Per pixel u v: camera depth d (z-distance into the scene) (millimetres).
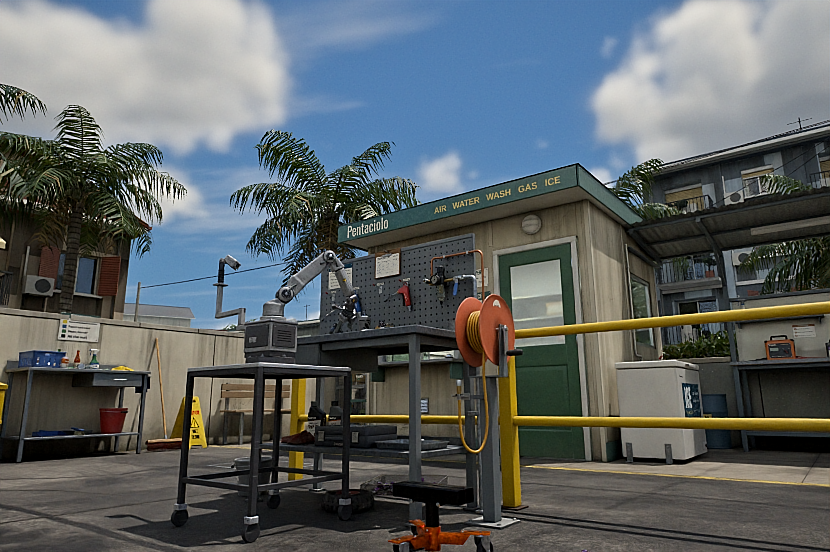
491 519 2442
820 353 5981
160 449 6711
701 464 4626
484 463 2507
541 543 2112
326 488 3523
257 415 2265
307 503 3001
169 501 3102
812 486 3425
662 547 2039
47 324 6105
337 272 2884
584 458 5015
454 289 2983
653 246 6741
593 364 5122
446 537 1879
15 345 5843
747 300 6471
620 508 2783
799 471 4123
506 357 2592
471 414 2826
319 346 2946
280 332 2618
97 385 5877
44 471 4572
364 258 3544
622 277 5995
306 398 8843
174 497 3219
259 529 2200
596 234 5511
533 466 4579
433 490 1876
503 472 2849
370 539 2198
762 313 2300
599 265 5456
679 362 4891
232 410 7347
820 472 4057
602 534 2245
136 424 6710
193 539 2224
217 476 2640
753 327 6390
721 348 7064
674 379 4779
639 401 4917
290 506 2918
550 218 5627
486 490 2479
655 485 3523
